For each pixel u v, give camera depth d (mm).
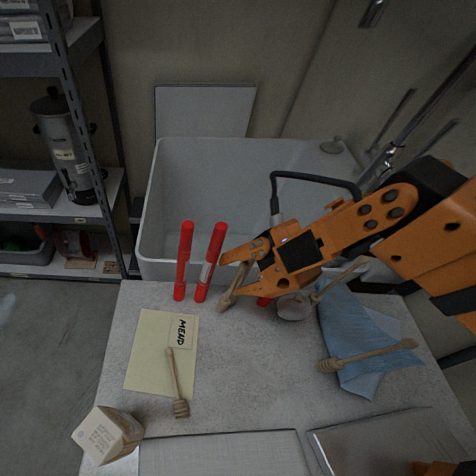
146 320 315
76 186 849
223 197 702
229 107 809
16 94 870
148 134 956
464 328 298
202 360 285
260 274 195
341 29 587
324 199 462
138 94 838
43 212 926
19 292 1408
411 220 100
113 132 960
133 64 766
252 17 656
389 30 444
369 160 406
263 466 224
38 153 1069
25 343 1232
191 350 291
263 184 655
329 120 608
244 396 263
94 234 1516
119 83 814
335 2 620
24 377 1138
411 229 94
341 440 225
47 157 1083
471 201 81
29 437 1002
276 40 691
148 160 1054
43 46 509
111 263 1362
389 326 302
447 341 315
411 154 383
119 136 946
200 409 256
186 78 787
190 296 335
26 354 1200
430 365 276
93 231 1513
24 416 1046
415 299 360
